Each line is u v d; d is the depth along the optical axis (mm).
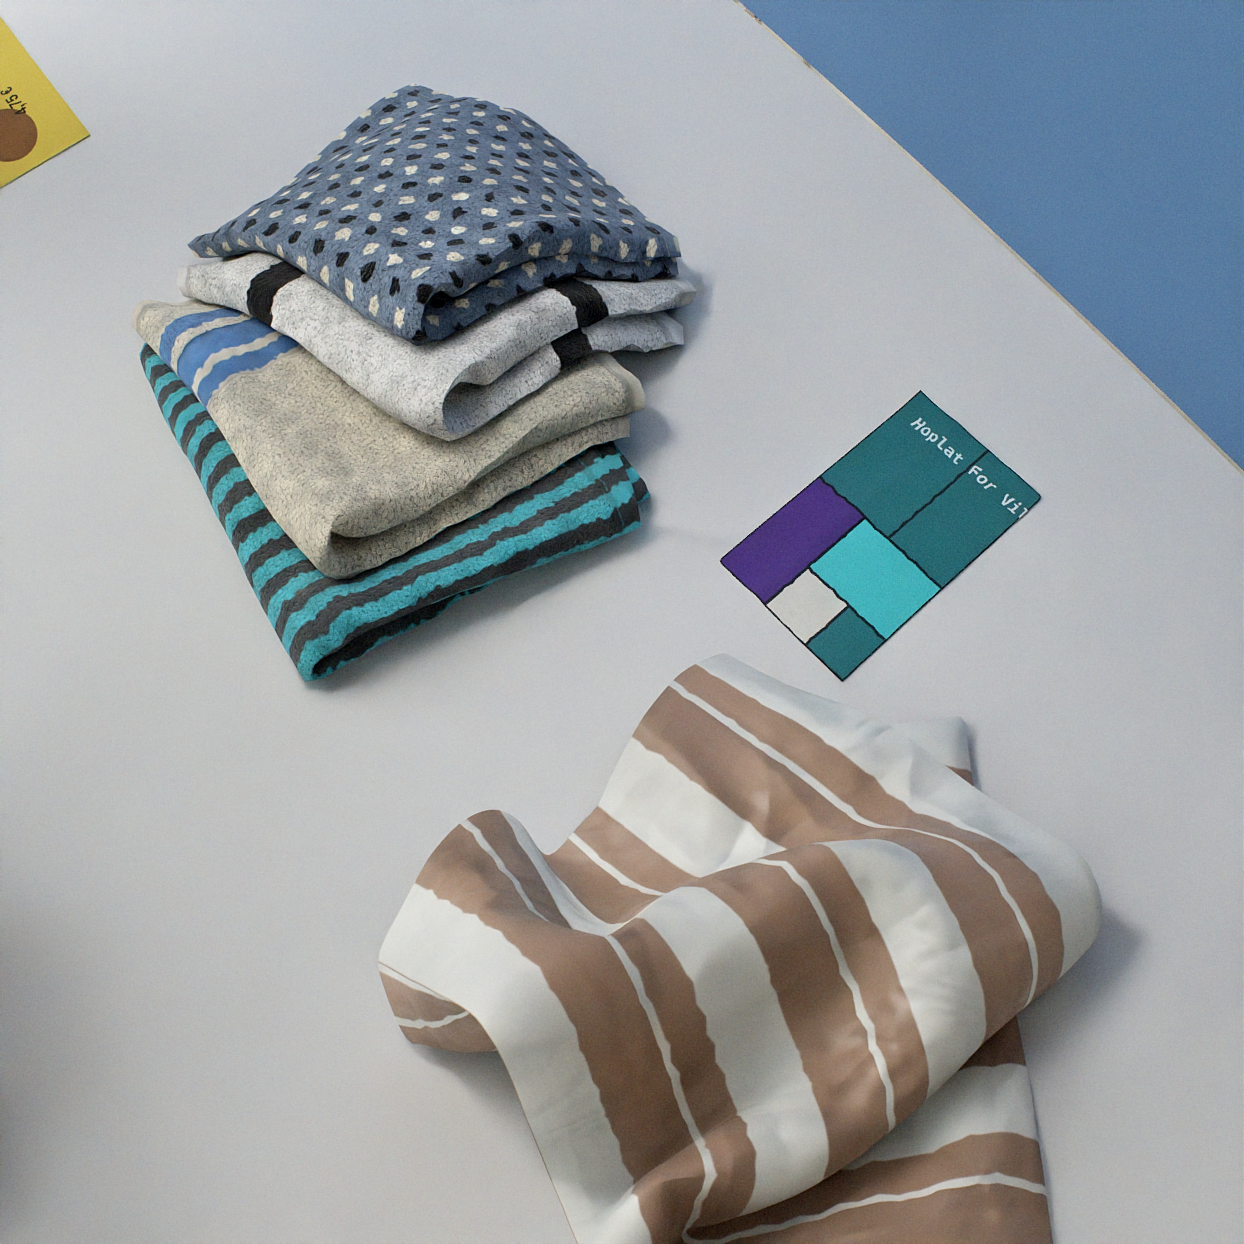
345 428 801
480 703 753
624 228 861
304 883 707
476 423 788
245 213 876
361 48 1019
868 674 755
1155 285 818
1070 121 827
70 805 730
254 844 717
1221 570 780
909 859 639
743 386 852
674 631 771
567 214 844
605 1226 589
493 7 1036
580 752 738
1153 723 735
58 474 837
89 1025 673
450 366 775
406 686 760
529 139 916
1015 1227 604
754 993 626
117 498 827
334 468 777
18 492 832
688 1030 617
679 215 924
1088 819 710
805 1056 637
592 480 798
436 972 614
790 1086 629
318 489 762
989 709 742
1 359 885
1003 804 716
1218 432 817
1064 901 652
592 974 598
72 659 774
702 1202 601
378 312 795
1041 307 877
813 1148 605
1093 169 826
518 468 794
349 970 684
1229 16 716
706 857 695
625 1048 606
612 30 1018
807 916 629
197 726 751
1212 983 666
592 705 751
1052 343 863
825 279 893
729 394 849
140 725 753
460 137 896
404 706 754
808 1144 605
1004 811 688
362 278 801
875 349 864
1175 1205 617
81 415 859
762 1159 600
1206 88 744
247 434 790
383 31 1027
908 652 761
